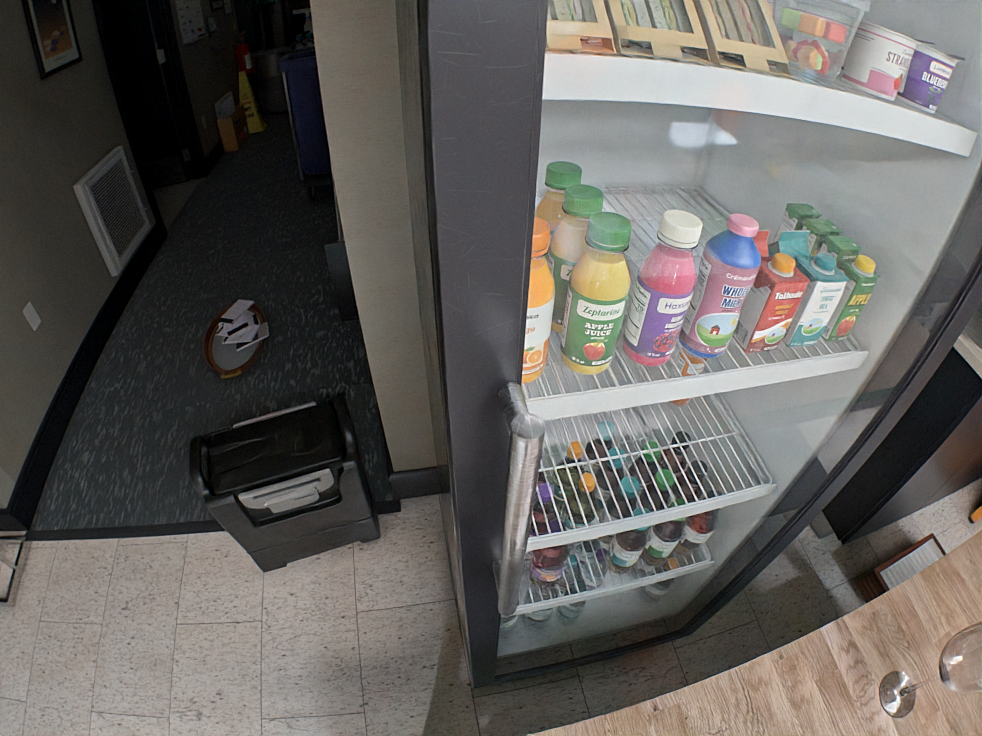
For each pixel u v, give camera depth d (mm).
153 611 1309
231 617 1333
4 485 1353
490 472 427
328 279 2604
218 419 1895
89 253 2101
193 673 1191
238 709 1136
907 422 1134
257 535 1293
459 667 1280
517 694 1227
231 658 1242
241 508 1192
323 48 714
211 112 3883
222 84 4133
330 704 1180
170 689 1143
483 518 483
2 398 1408
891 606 561
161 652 1219
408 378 1300
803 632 1309
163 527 1526
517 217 261
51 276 1776
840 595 1385
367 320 1142
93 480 1636
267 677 1215
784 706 486
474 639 793
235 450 1256
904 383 506
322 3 659
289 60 2484
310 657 1272
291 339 2252
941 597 557
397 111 823
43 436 1632
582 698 1217
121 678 1134
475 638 789
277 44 6201
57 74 1650
